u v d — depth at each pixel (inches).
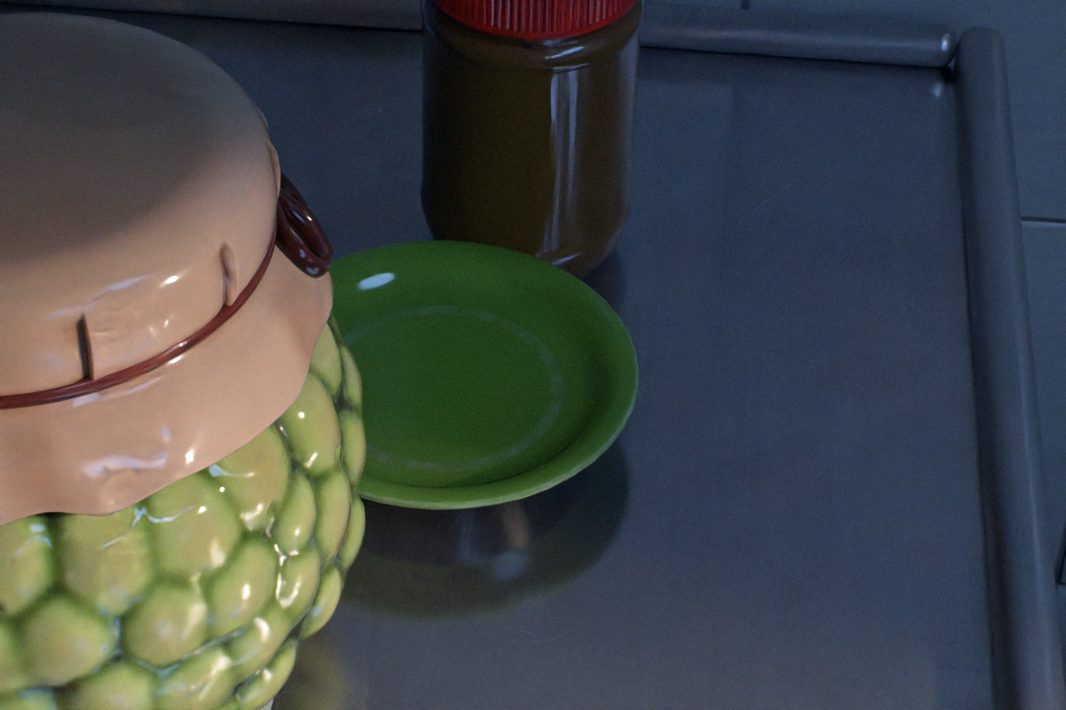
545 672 36.07
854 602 37.22
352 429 33.15
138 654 31.01
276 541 31.65
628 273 42.55
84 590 30.19
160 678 31.42
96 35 32.55
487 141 39.88
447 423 38.61
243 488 30.88
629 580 37.42
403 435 38.39
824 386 40.63
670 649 36.45
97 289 28.95
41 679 30.85
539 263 40.78
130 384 29.89
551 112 39.40
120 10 47.76
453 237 41.50
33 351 28.85
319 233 32.73
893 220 43.78
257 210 30.53
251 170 30.70
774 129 45.59
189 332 29.98
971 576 37.66
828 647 36.56
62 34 32.56
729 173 44.62
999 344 40.44
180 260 29.47
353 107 45.73
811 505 38.66
